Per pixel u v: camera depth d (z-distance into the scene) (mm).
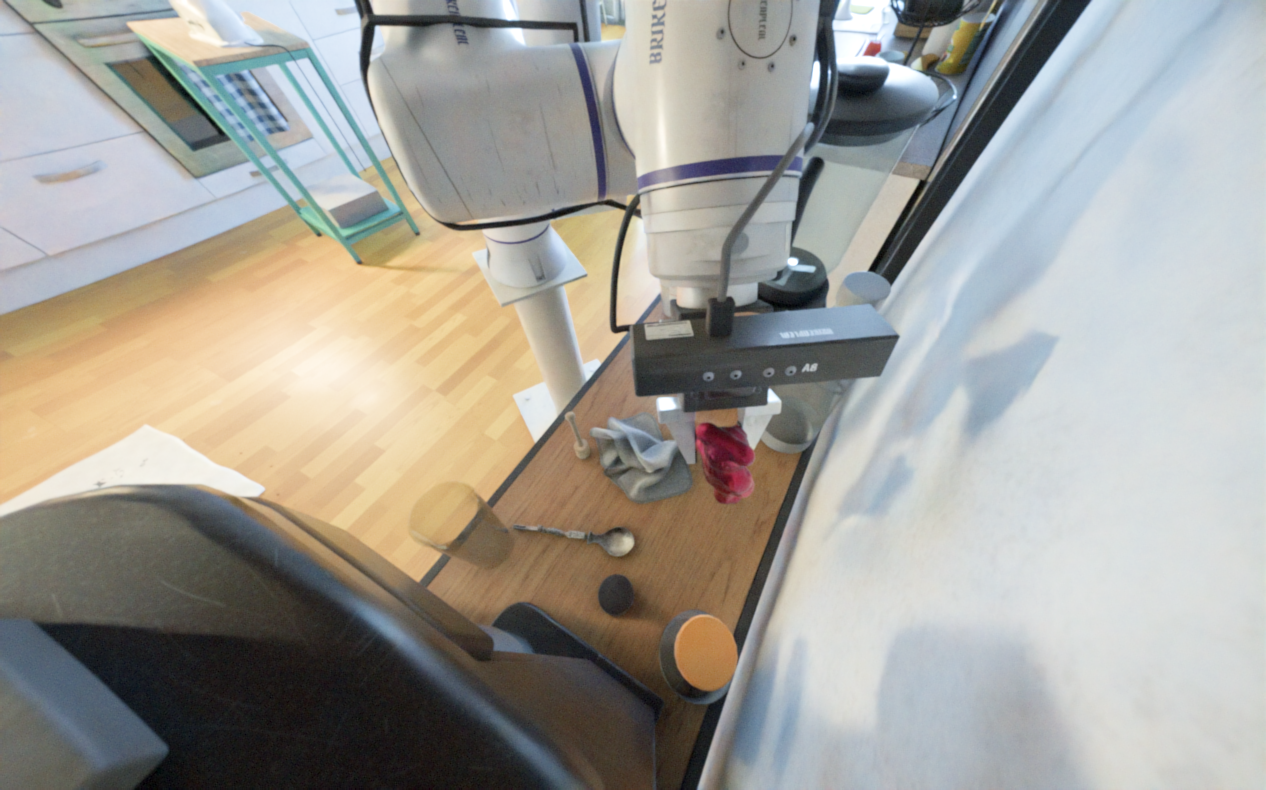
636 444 559
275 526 116
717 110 196
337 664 91
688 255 229
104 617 99
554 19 625
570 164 295
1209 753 89
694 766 394
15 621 97
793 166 218
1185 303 139
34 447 1578
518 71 271
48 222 1889
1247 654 90
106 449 1564
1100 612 116
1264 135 151
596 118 283
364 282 2102
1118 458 132
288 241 2288
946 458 230
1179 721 95
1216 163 162
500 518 527
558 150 287
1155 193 182
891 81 388
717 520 523
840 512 380
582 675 275
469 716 87
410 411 1646
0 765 79
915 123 360
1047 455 159
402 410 1649
